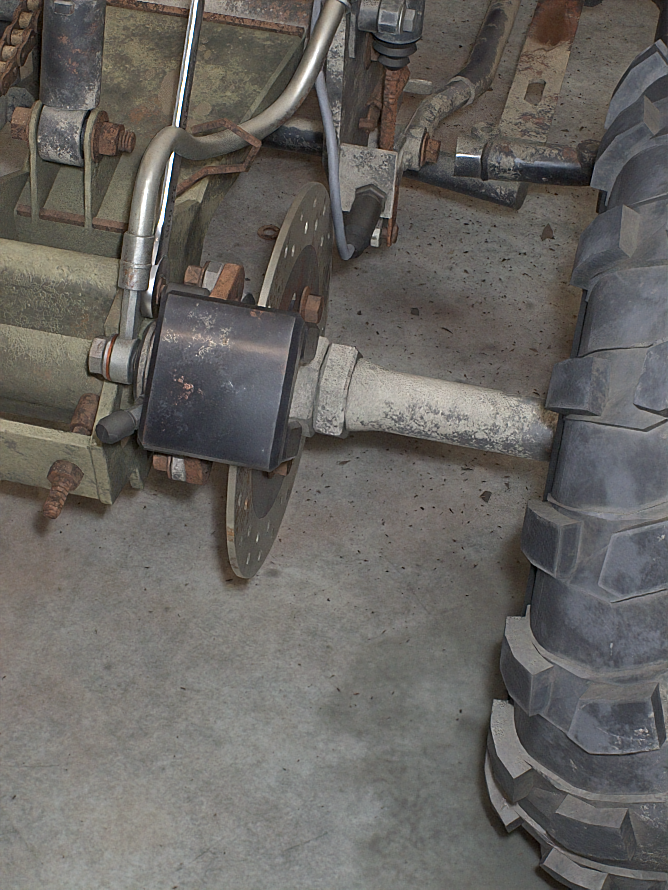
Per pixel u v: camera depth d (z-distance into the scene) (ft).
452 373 3.768
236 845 2.861
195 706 3.067
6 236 2.817
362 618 3.238
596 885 2.392
